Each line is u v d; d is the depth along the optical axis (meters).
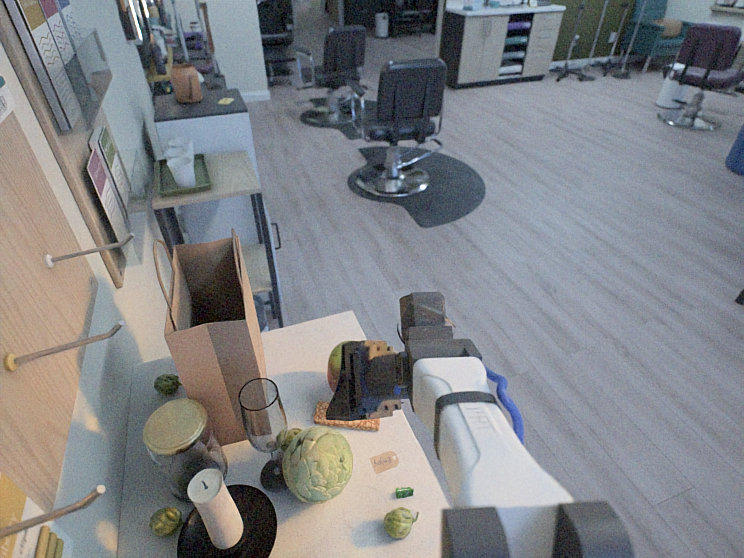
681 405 1.791
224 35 4.694
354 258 2.621
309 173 3.575
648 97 5.266
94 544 0.553
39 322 0.505
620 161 3.755
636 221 2.958
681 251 2.673
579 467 1.582
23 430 0.425
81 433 0.586
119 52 1.554
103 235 0.832
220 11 4.557
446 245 2.731
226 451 0.730
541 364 1.965
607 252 2.666
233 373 0.647
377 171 3.483
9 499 0.325
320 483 0.604
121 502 0.665
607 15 6.186
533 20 5.309
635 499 1.491
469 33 5.115
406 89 2.693
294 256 2.639
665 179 3.472
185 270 0.764
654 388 1.859
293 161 3.769
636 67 6.494
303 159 3.803
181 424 0.600
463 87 5.572
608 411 1.769
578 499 1.492
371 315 2.224
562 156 3.843
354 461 0.716
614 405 1.792
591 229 2.877
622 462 1.597
